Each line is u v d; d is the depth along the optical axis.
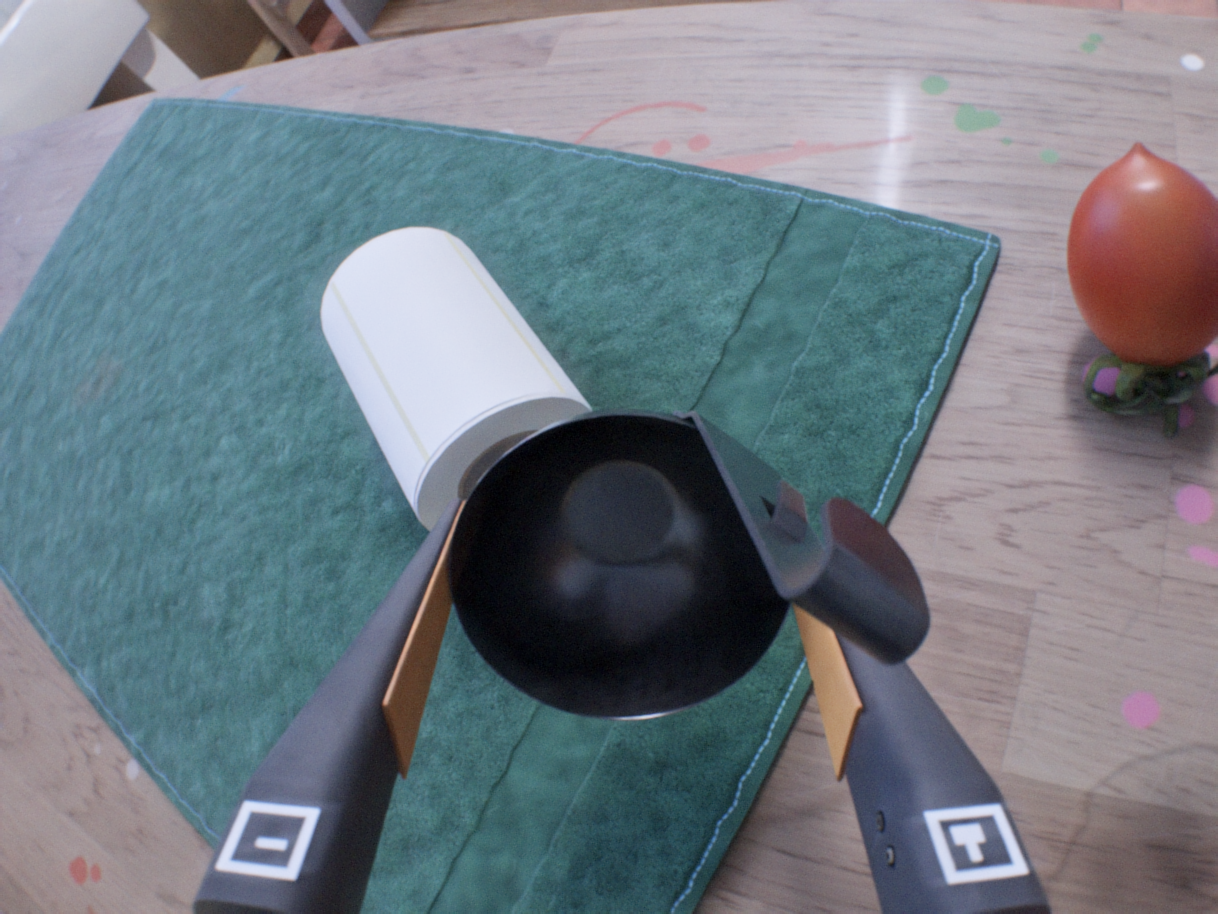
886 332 0.275
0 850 0.354
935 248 0.279
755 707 0.245
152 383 0.425
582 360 0.318
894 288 0.280
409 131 0.419
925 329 0.270
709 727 0.248
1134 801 0.196
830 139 0.319
